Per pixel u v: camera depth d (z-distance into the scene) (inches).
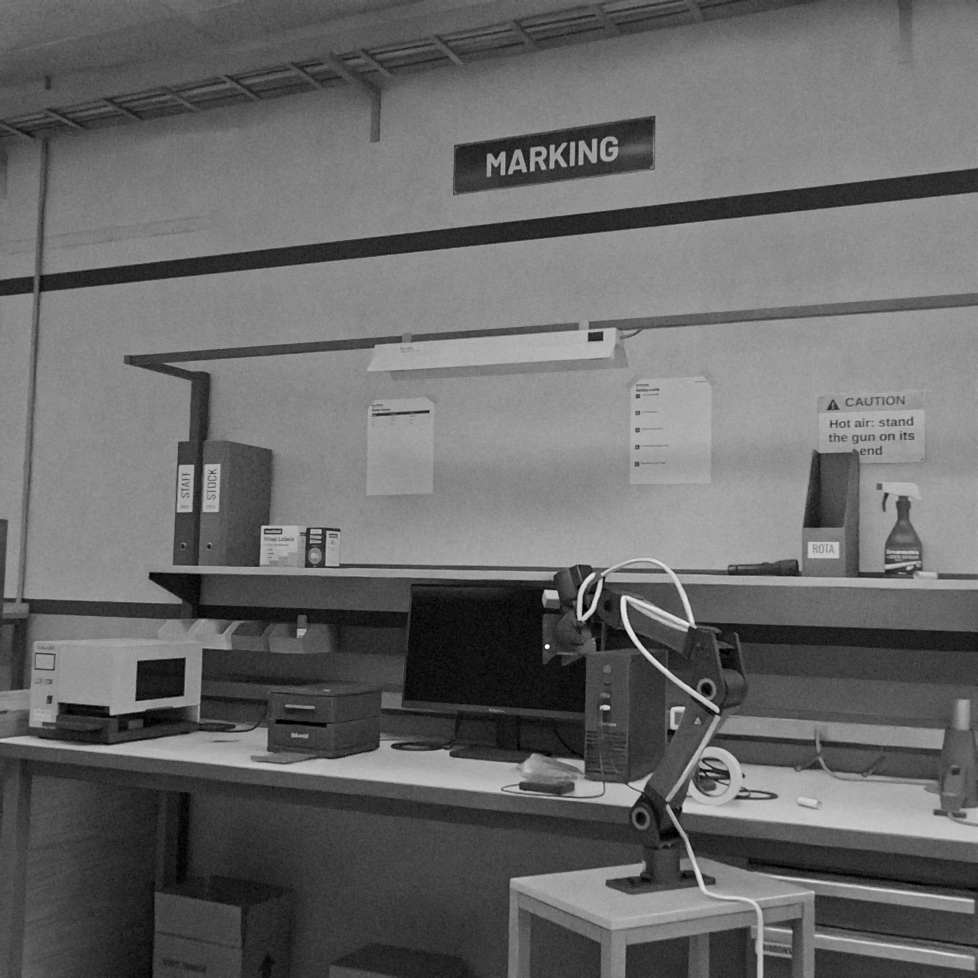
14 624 158.24
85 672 122.59
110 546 156.37
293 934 140.19
